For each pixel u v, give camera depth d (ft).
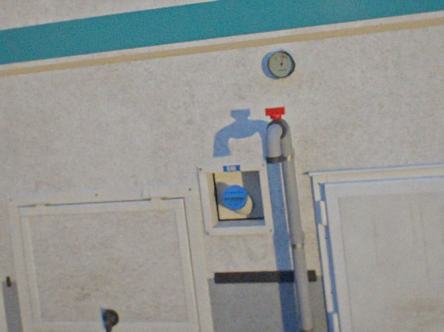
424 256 4.034
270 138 3.681
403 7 4.084
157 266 4.578
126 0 4.571
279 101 4.320
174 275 4.547
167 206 4.530
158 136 4.554
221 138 4.435
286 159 4.090
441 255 4.007
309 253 4.313
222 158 4.440
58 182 4.776
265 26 4.319
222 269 4.476
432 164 4.034
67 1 4.691
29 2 4.772
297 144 4.301
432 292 4.030
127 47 4.583
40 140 4.799
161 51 4.518
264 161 4.347
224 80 4.411
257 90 4.355
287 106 4.307
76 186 4.739
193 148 4.491
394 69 4.118
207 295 4.492
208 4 4.415
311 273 4.292
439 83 4.050
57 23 4.718
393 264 4.085
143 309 4.621
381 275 4.108
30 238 4.832
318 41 4.235
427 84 4.069
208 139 4.460
